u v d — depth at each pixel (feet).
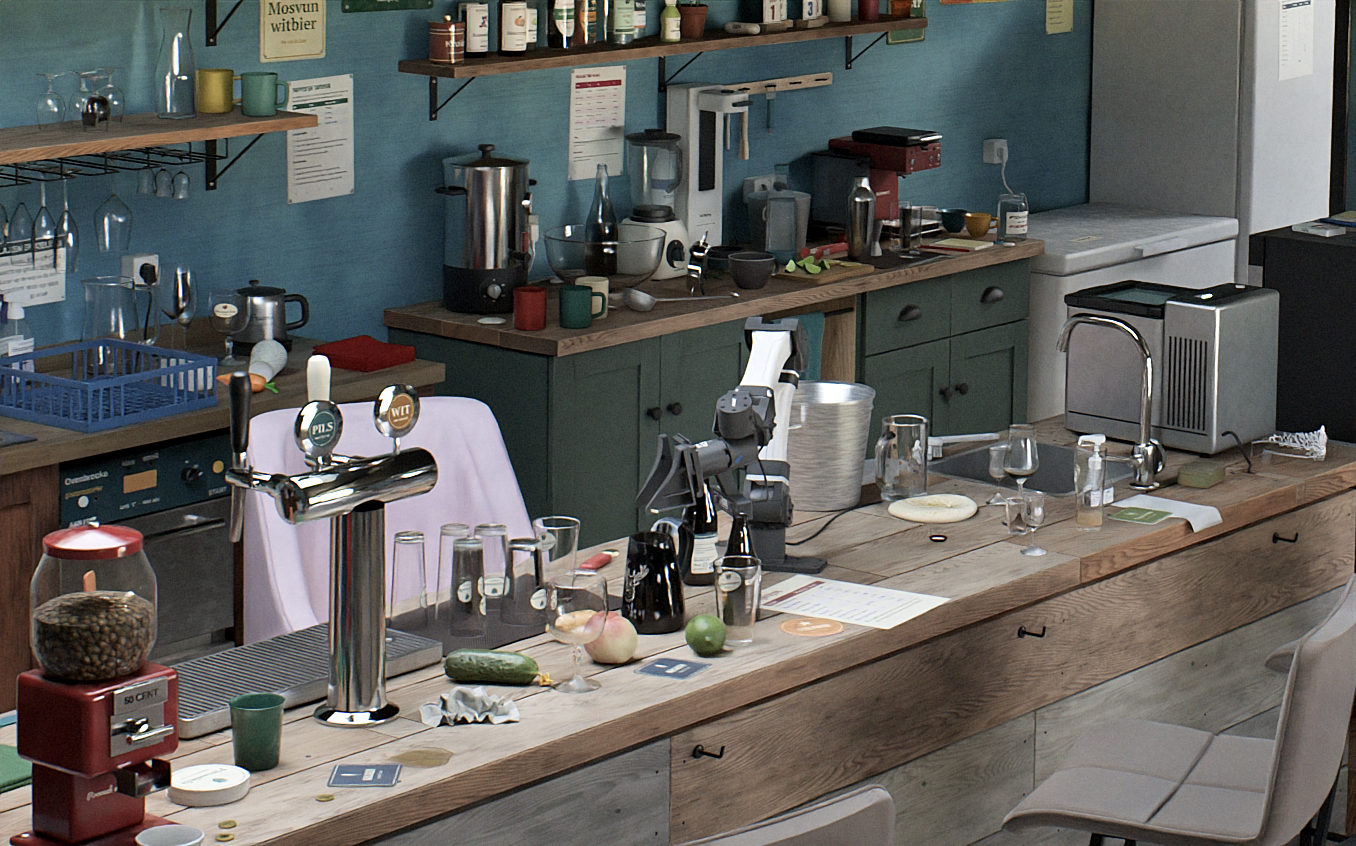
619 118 29.064
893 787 17.920
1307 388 24.405
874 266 29.398
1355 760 22.821
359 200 26.604
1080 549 19.139
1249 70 33.852
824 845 13.730
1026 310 31.171
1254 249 24.603
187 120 24.369
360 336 24.991
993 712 18.655
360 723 15.536
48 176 24.076
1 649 21.750
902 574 18.500
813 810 13.816
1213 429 21.427
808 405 19.716
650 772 16.266
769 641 17.126
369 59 26.585
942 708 18.248
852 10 31.667
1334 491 21.343
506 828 15.451
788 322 18.518
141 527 22.726
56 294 24.192
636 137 28.507
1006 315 30.908
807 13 30.429
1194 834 16.594
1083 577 19.006
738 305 27.529
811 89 31.240
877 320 29.288
